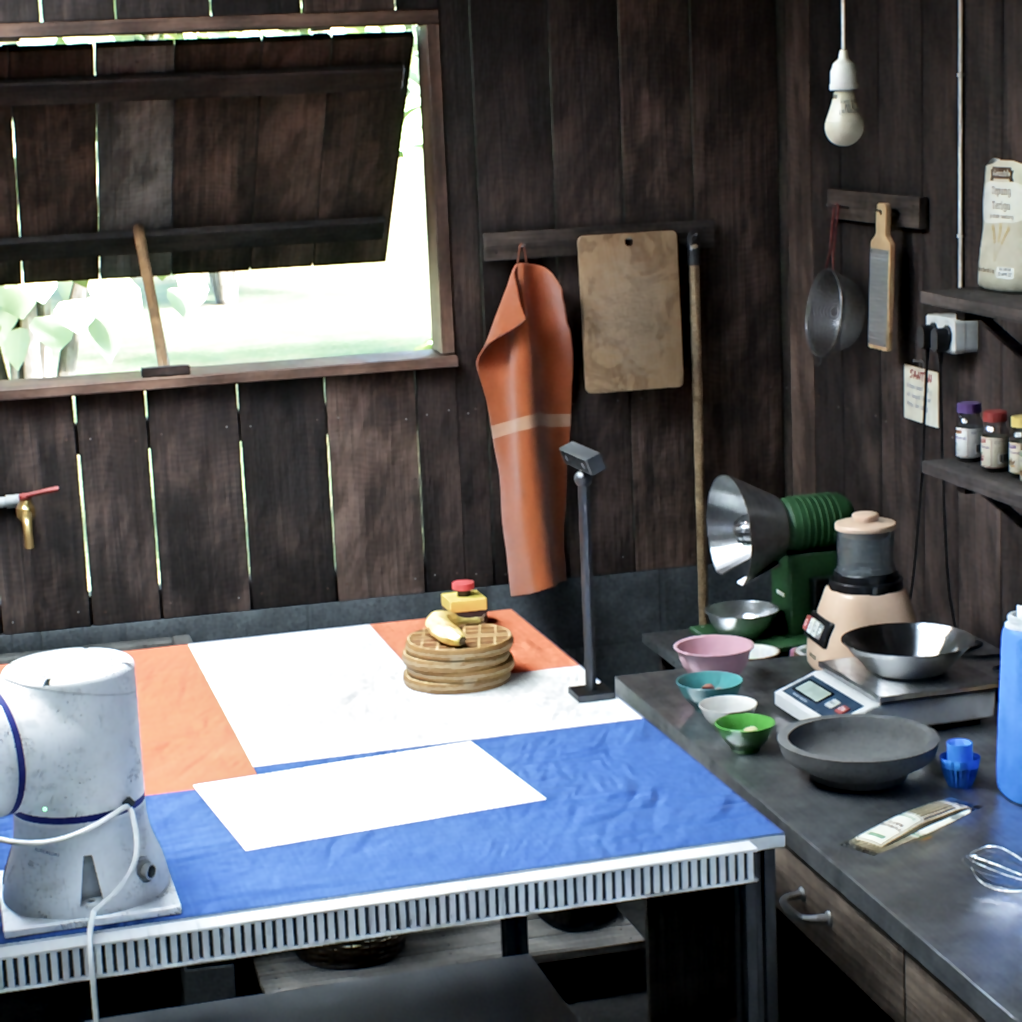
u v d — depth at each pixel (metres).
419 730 3.257
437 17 4.492
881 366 4.305
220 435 4.540
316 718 3.343
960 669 3.518
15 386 4.417
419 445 4.655
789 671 3.811
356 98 4.683
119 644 4.529
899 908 2.723
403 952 4.376
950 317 3.896
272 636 3.857
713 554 4.429
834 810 3.090
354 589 4.673
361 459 4.625
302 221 4.938
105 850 2.554
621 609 4.835
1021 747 3.051
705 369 4.782
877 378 4.331
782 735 3.236
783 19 4.645
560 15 4.561
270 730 3.291
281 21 4.414
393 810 2.902
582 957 4.610
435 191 4.557
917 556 4.219
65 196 4.728
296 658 3.701
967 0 3.809
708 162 4.698
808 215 4.604
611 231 4.649
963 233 3.903
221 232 4.887
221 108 4.623
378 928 2.597
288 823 2.869
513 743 3.173
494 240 4.588
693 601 4.875
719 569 4.409
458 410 4.661
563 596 4.795
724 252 4.744
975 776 3.160
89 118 4.567
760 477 4.861
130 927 2.542
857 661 3.591
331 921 2.576
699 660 3.698
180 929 2.531
